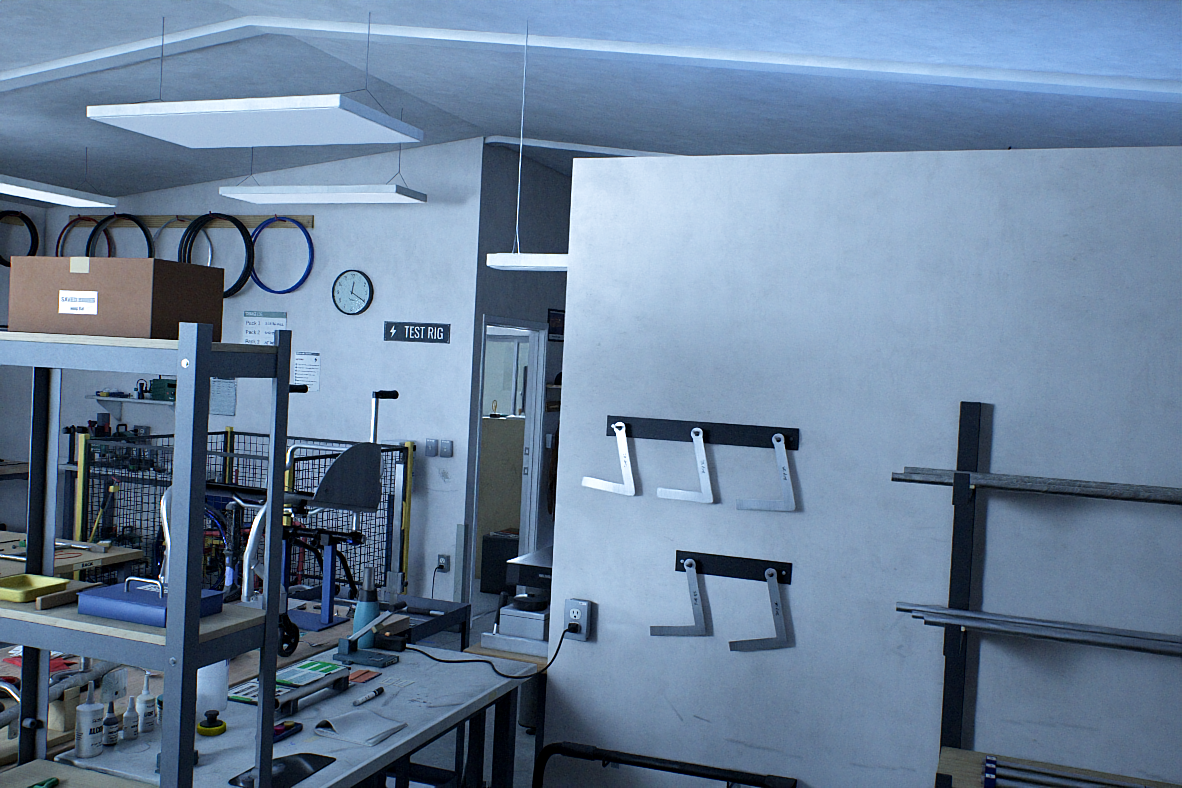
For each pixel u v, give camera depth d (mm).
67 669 2957
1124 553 2711
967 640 2843
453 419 7159
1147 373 2691
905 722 2900
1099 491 2481
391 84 5877
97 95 5756
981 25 3280
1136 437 2701
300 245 7581
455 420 7154
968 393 2840
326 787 2249
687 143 6177
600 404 3205
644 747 3160
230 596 3824
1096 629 2647
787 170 3006
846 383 2951
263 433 7697
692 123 5564
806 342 2989
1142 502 2696
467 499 7158
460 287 7138
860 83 4203
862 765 2940
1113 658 2721
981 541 2830
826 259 2969
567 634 3193
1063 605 2761
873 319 2926
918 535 2886
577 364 3230
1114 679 2720
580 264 3226
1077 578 2749
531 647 3489
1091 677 2739
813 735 2986
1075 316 2749
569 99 5473
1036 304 2781
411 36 4499
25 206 8237
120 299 1922
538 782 3197
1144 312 2693
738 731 3061
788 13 3477
